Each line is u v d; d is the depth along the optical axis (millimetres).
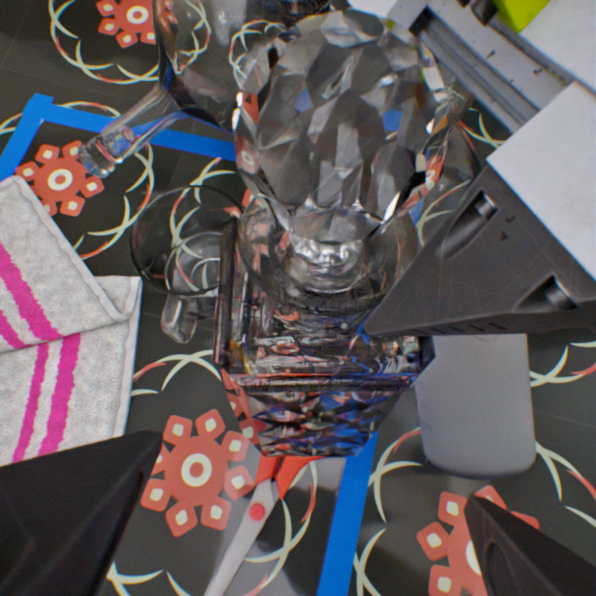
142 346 363
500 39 120
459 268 114
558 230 90
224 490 324
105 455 84
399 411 337
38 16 486
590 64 93
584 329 351
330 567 304
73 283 370
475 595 296
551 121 96
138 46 471
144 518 320
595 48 93
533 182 96
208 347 360
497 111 122
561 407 333
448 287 117
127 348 358
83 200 411
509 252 101
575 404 333
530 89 111
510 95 121
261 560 308
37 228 399
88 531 64
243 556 302
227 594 302
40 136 438
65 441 335
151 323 369
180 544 313
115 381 350
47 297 362
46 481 71
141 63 463
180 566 309
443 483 319
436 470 322
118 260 389
